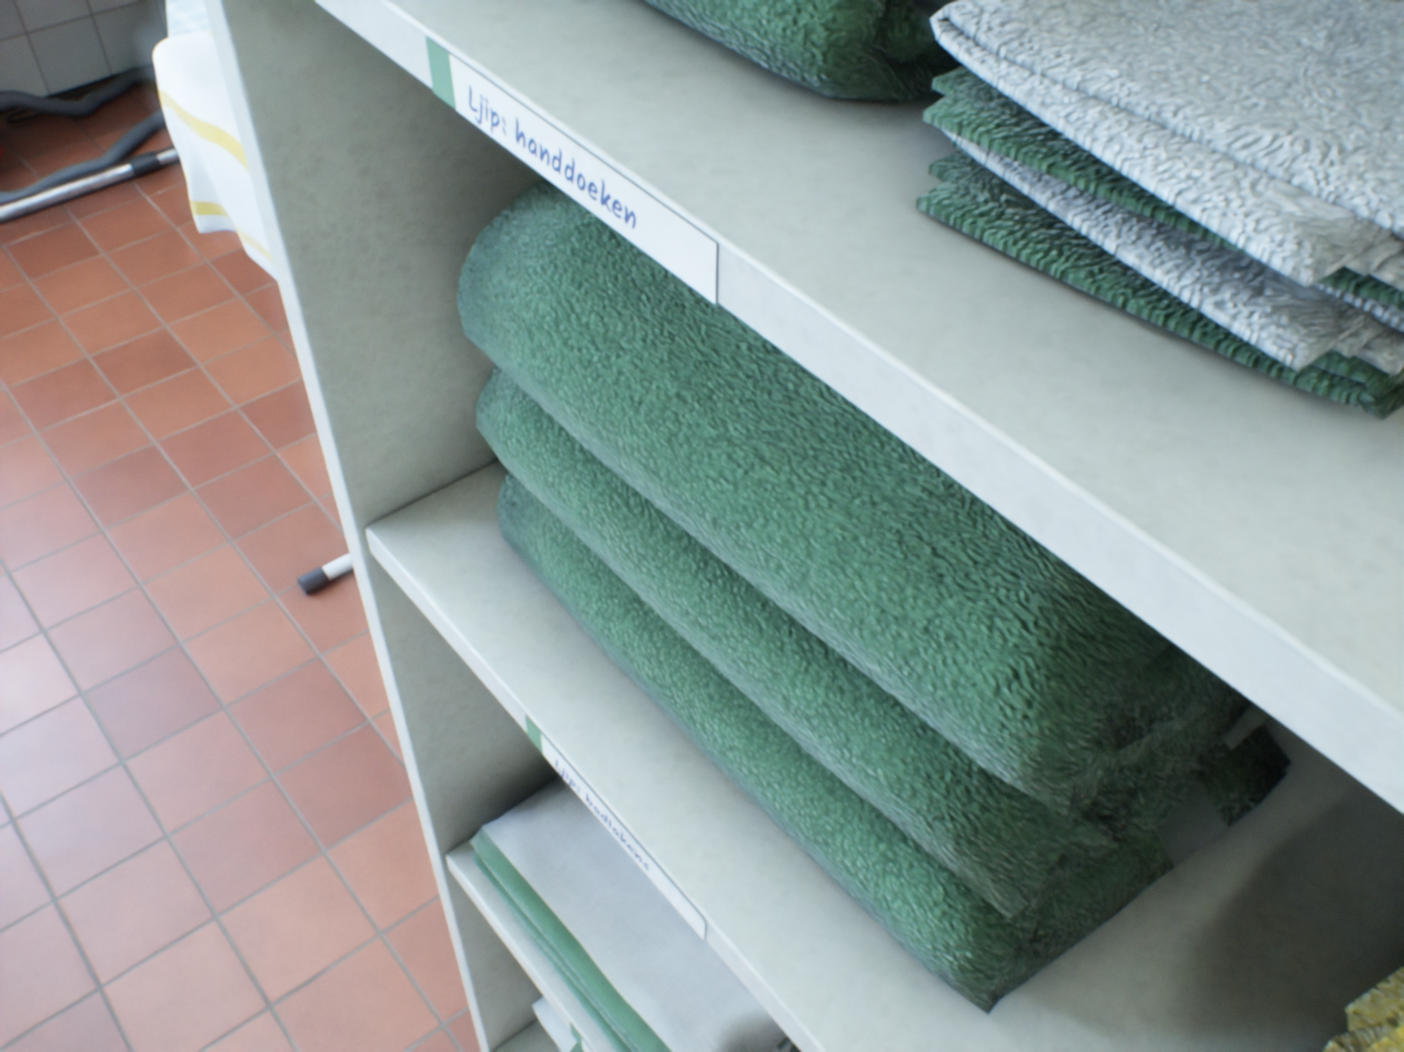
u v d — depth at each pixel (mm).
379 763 1874
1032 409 269
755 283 307
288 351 2506
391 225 595
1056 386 274
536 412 582
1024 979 519
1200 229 266
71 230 2773
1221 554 242
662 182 326
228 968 1663
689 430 486
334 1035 1606
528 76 362
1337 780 588
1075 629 402
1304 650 228
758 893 548
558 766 606
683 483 485
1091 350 282
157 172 2931
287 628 2042
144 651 2008
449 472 709
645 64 367
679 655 580
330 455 662
